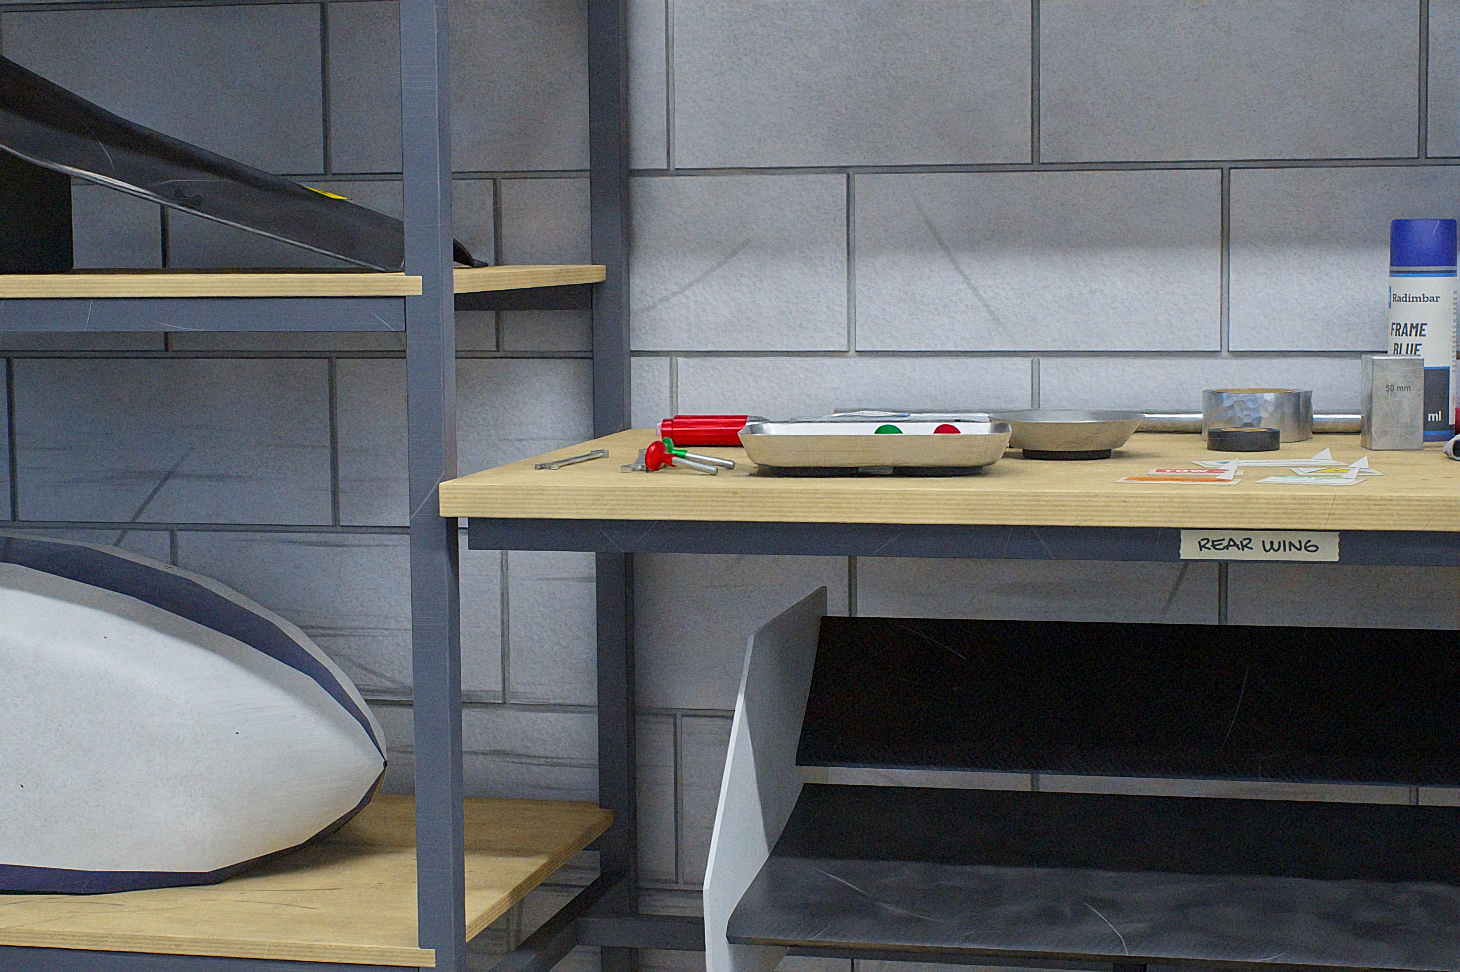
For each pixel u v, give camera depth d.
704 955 3.099
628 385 3.023
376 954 2.475
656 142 3.026
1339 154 2.865
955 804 2.675
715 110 3.008
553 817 3.007
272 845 2.725
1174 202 2.907
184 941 2.516
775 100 2.992
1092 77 2.914
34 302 2.495
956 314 2.969
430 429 2.419
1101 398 2.943
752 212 3.009
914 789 2.712
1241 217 2.893
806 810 2.684
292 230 2.609
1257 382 2.905
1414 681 2.654
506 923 3.150
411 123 2.397
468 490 2.395
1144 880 2.478
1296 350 2.893
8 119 2.653
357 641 3.157
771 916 2.417
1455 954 2.277
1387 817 2.590
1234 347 2.907
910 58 2.955
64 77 3.174
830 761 2.690
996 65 2.935
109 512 3.212
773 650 2.590
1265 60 2.873
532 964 2.701
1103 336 2.936
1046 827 2.615
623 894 3.035
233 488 3.174
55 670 2.653
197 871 2.691
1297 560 2.264
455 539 2.448
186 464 3.185
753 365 3.024
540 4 3.041
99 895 2.673
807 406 3.015
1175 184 2.905
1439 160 2.850
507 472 2.497
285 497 3.161
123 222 3.175
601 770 3.048
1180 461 2.543
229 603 2.875
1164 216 2.910
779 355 3.024
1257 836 2.569
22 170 2.833
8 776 2.661
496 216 3.080
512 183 3.066
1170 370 2.924
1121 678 2.712
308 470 3.152
